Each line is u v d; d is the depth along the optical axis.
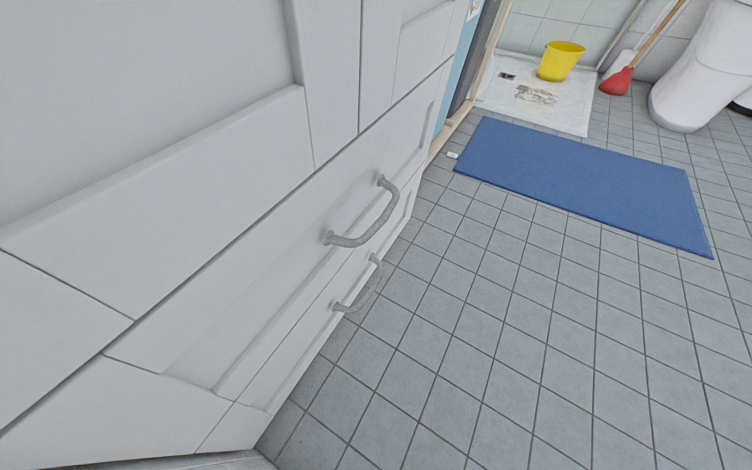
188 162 0.132
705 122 1.240
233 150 0.151
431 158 1.006
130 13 0.099
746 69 1.079
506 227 0.857
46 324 0.112
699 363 0.629
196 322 0.187
